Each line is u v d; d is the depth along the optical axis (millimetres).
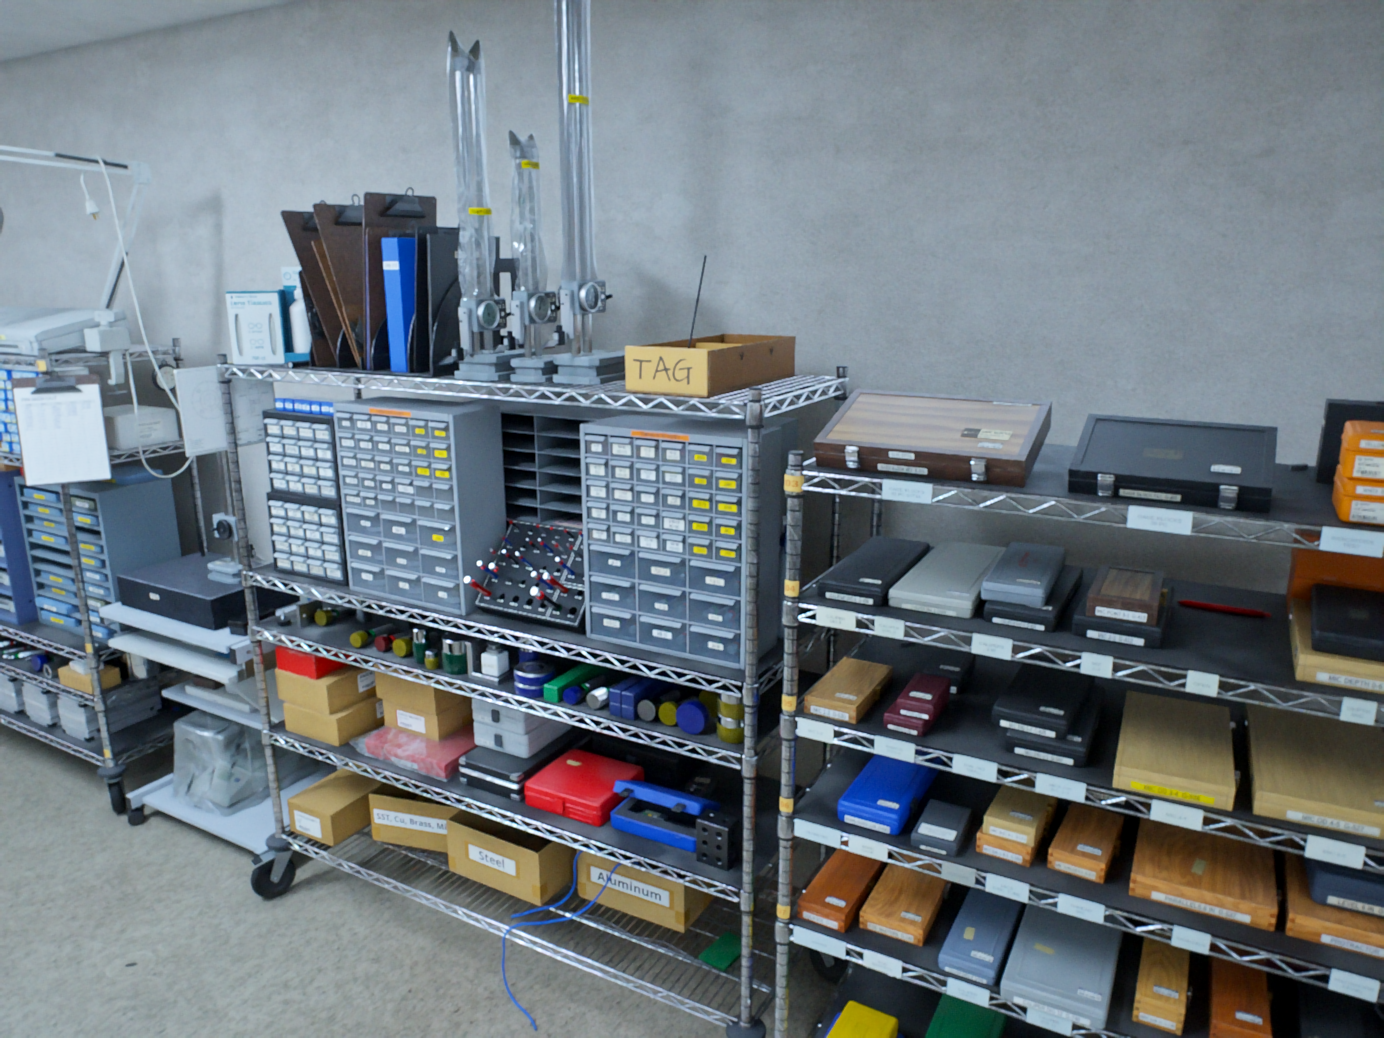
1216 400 1957
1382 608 1433
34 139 3690
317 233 2366
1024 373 2127
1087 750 1558
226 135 3170
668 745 2485
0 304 4057
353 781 2903
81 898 2828
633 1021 2376
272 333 2496
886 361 2271
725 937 2367
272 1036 2323
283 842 2802
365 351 2255
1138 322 1995
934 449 1536
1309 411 1882
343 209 2312
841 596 1680
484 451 2265
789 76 2232
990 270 2114
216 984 2492
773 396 1879
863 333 2283
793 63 2221
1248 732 1604
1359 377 1830
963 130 2077
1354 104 1741
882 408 1690
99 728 3332
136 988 2474
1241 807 1433
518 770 2374
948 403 1667
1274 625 1562
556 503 2388
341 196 2983
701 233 2427
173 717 3498
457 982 2505
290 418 2445
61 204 3694
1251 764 1513
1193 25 1834
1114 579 1579
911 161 2143
